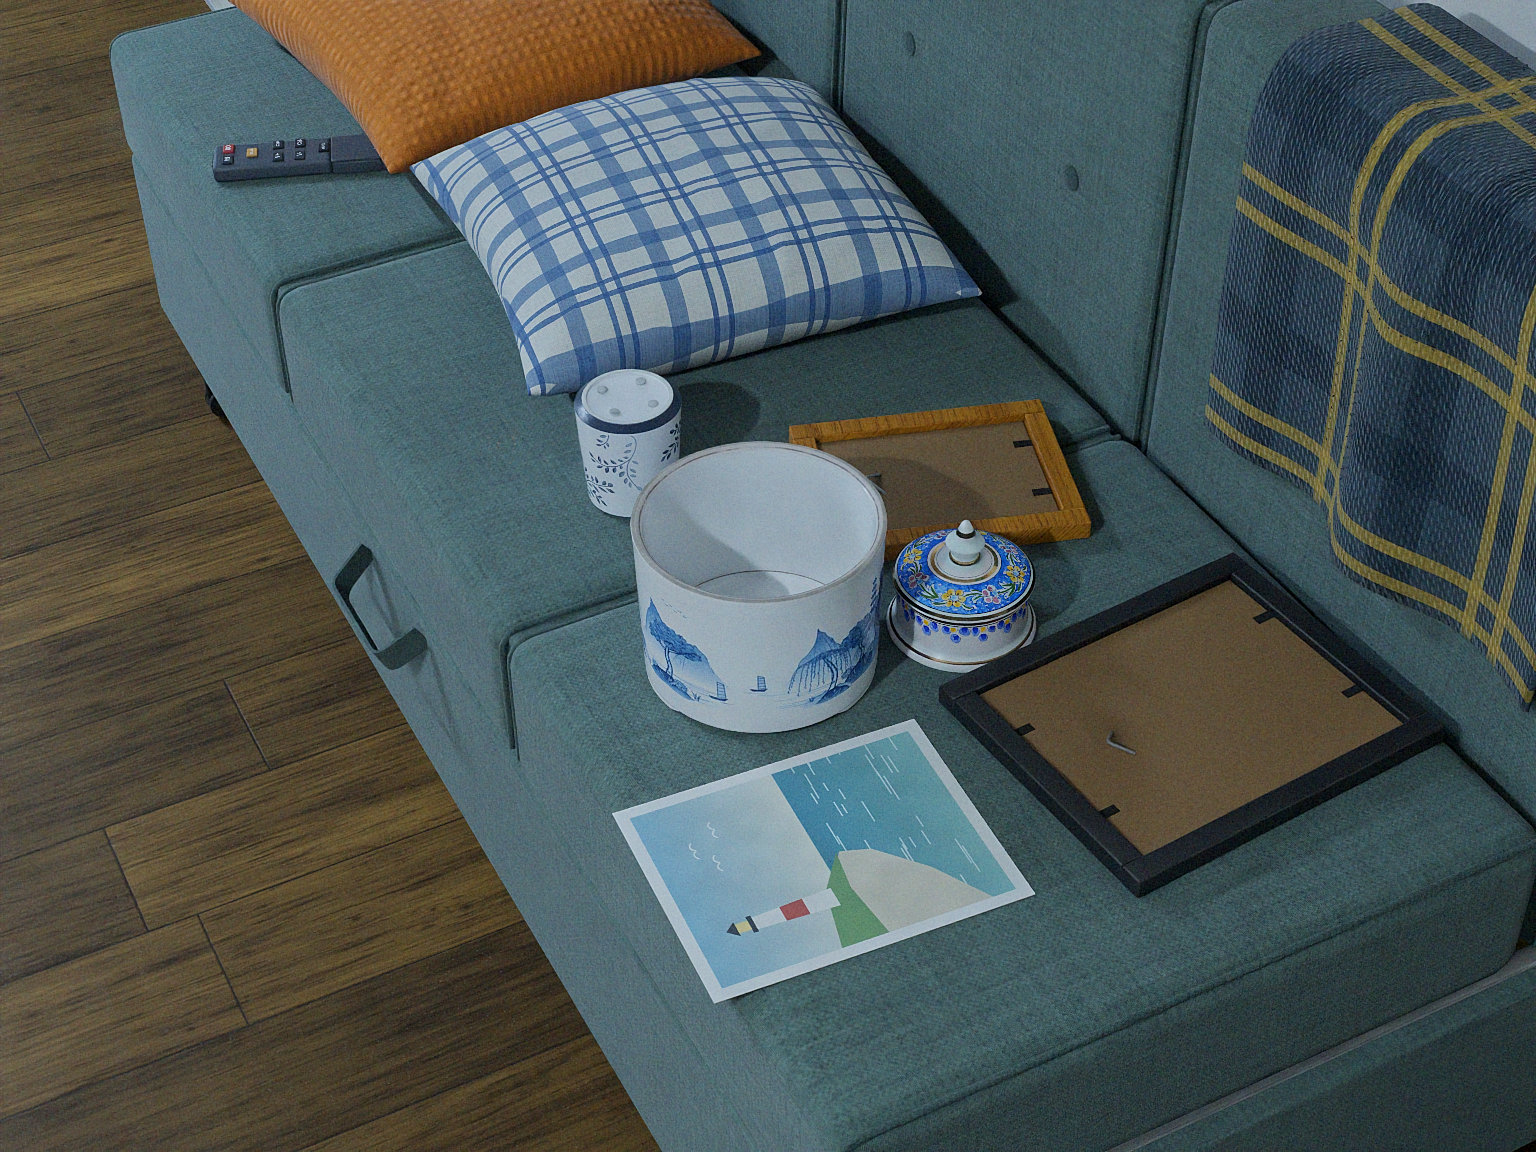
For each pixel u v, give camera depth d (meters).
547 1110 2.183
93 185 3.359
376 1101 2.192
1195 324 2.095
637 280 2.203
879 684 1.957
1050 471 2.130
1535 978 1.929
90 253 3.232
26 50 3.646
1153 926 1.763
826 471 1.951
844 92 2.566
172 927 2.349
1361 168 1.806
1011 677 1.942
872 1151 1.642
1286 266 1.920
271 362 2.490
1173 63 2.021
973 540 1.947
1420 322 1.783
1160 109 2.054
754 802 1.858
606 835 1.893
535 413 2.234
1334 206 1.844
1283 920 1.766
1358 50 1.851
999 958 1.742
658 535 1.948
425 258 2.427
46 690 2.600
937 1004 1.711
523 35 2.543
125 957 2.322
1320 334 1.923
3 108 3.519
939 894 1.787
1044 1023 1.698
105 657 2.638
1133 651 1.965
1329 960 1.773
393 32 2.547
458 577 2.083
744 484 1.979
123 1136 2.166
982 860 1.811
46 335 3.092
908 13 2.391
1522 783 1.873
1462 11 1.999
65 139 3.452
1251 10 1.946
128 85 2.734
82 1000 2.283
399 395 2.257
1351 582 1.998
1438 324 1.774
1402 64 1.842
